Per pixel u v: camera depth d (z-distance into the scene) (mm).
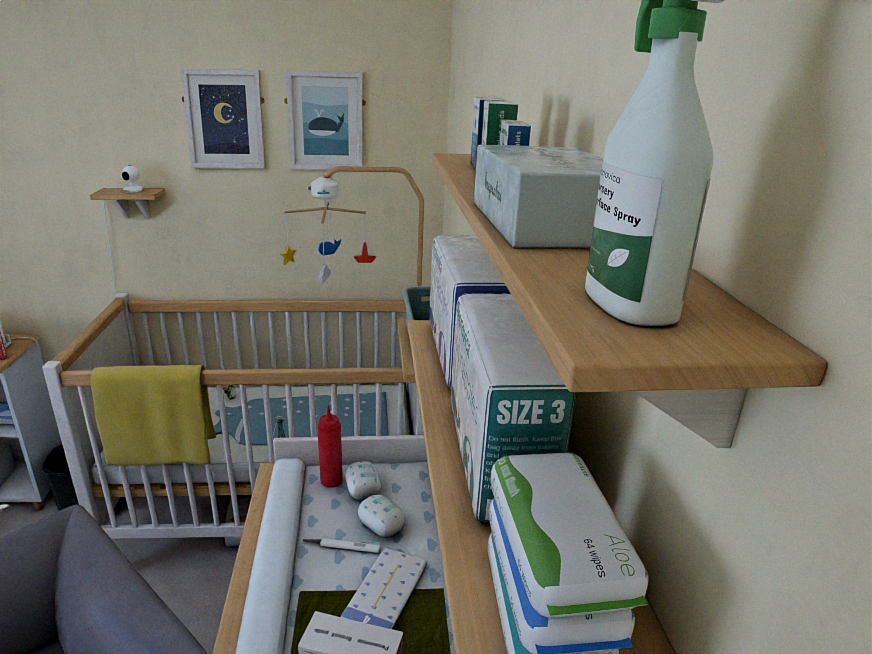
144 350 2596
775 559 442
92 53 2103
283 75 2203
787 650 425
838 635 376
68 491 2434
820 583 394
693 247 409
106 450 1988
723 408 485
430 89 2275
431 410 991
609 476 765
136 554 2368
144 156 2269
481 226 674
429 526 1298
